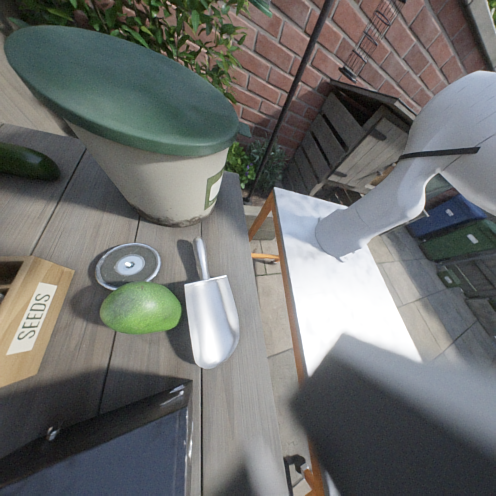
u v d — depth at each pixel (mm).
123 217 261
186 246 282
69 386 162
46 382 158
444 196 2615
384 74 907
